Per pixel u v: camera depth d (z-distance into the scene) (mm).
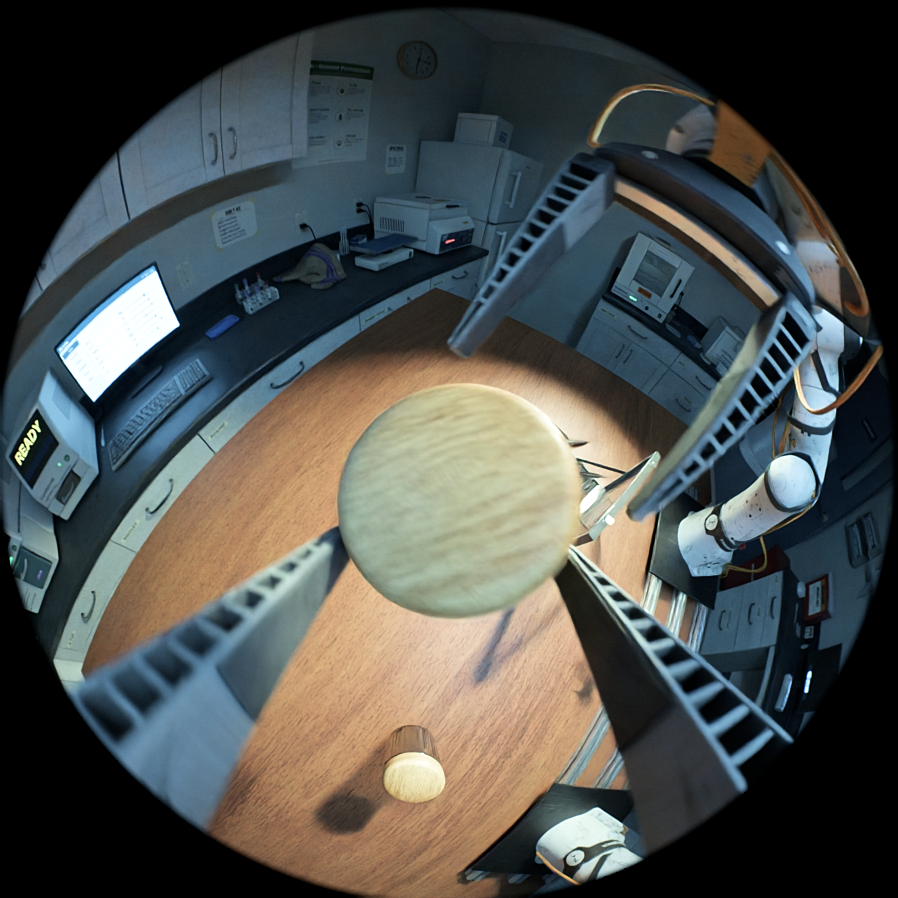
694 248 77
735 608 952
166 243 468
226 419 687
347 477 91
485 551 73
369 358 772
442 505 80
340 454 600
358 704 347
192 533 444
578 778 267
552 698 380
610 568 532
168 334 617
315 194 862
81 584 250
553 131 931
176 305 672
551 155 1096
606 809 182
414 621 445
